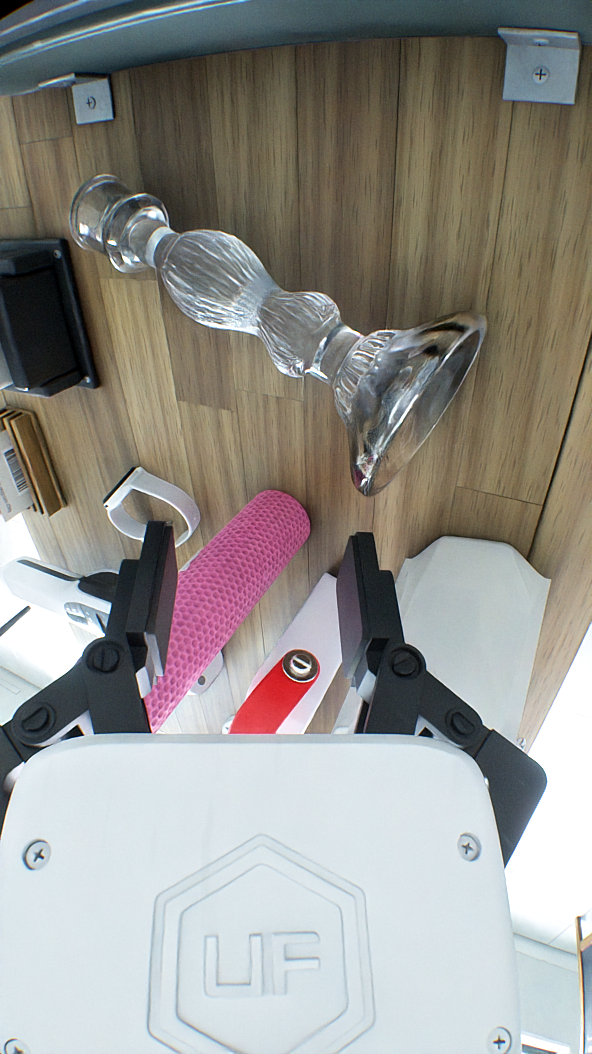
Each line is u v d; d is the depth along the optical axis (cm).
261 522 37.2
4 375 36.6
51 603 55.8
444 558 33.8
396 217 26.1
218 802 9.7
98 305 37.4
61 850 8.8
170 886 8.7
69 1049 6.8
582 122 20.4
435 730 13.6
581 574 33.4
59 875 8.5
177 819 9.4
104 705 12.0
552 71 19.4
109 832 9.1
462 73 21.1
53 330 37.4
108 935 8.0
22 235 36.5
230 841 9.3
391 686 13.5
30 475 49.8
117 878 8.6
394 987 8.2
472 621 28.9
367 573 15.4
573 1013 252.7
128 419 43.0
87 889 8.5
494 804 12.6
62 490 53.1
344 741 11.0
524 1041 252.8
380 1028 7.7
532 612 32.3
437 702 14.0
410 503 35.9
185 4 15.0
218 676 61.4
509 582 31.9
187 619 30.1
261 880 9.0
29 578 56.7
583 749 175.3
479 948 8.8
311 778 10.3
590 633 147.0
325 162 25.8
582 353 26.1
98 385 41.7
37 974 7.5
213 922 8.5
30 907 8.2
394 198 25.6
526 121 21.3
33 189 33.8
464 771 10.9
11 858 8.6
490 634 28.3
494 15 15.8
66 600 54.1
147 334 37.1
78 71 24.8
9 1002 7.1
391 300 28.7
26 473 50.0
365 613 14.6
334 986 8.1
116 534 53.4
